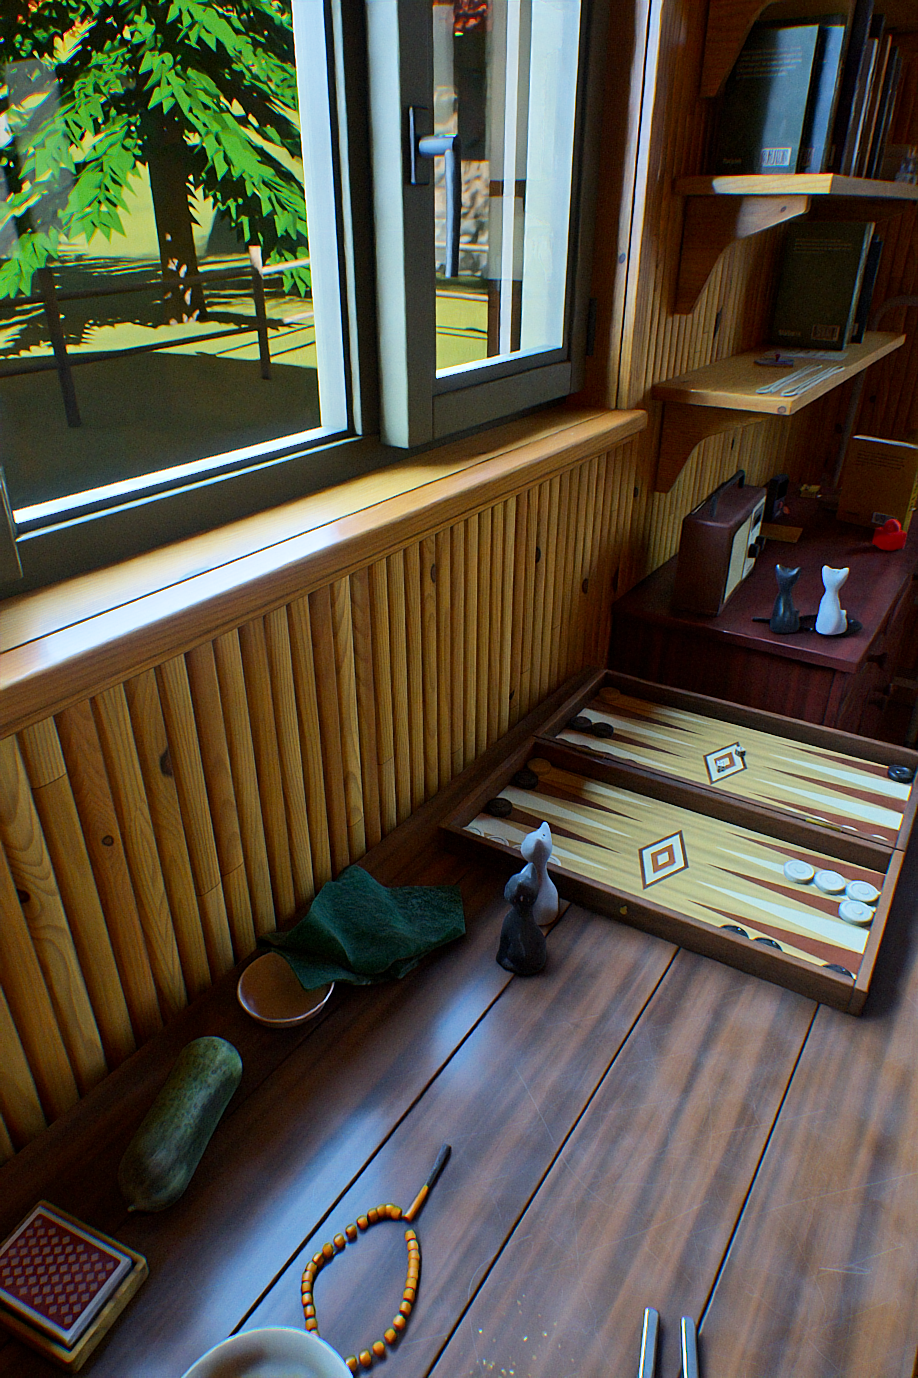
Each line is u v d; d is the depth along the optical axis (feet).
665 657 5.153
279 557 2.571
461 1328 1.988
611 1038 2.684
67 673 1.999
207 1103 2.343
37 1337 1.918
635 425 4.374
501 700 4.309
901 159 5.759
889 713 9.261
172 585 2.392
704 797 3.605
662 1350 1.950
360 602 3.129
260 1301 2.045
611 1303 2.034
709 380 4.946
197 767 2.662
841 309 5.880
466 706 4.021
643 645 5.202
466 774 3.938
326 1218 2.205
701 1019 2.748
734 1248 2.142
